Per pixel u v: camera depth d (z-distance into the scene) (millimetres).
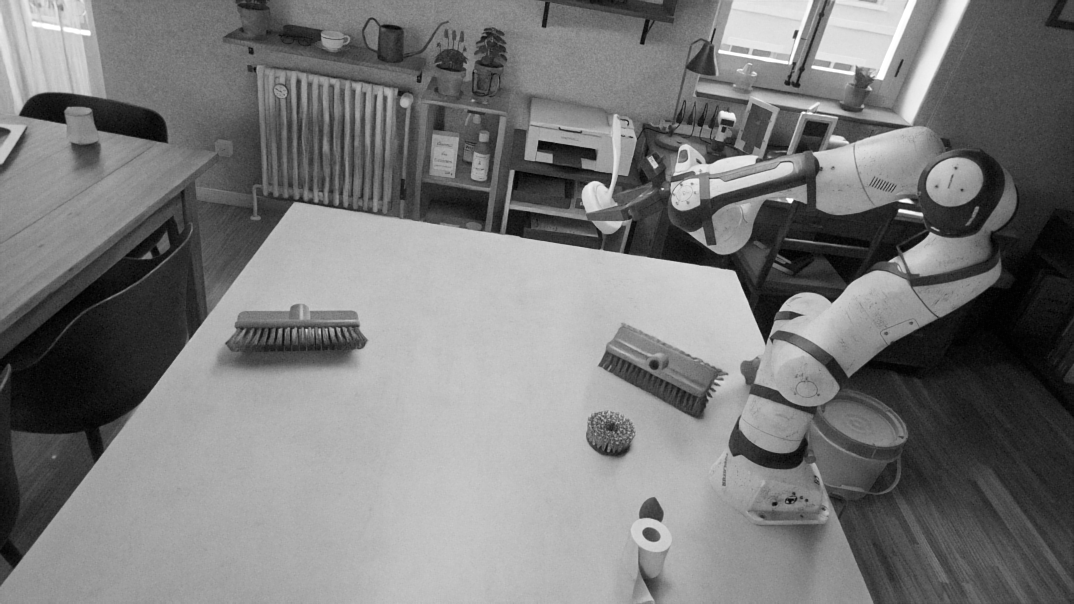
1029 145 3362
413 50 3178
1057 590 2326
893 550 2352
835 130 3337
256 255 1810
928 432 2917
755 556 1254
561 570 1166
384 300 1732
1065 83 3213
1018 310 3575
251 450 1275
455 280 1860
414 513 1214
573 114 3084
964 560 2367
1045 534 2532
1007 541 2473
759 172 1197
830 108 3330
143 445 1247
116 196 1944
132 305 1591
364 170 3313
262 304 1641
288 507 1185
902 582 2248
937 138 1102
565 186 3308
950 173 1001
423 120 2958
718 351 1776
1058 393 3269
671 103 3282
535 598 1115
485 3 3071
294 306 1510
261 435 1308
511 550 1183
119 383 1672
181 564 1072
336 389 1441
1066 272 3271
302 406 1386
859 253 2705
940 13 3224
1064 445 2992
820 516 1347
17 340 1592
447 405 1453
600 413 1458
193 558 1083
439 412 1432
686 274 2089
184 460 1233
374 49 3179
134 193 1973
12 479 1404
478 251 2008
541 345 1679
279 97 3124
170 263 1690
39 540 1070
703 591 1176
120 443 1243
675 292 1990
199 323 2456
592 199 1548
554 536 1220
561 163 2894
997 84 3219
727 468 1347
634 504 1310
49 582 1019
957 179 994
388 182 3346
